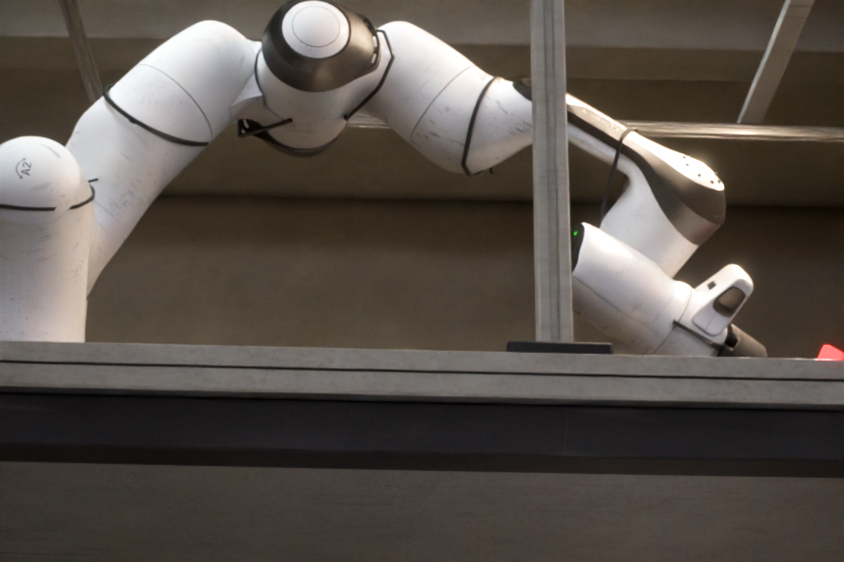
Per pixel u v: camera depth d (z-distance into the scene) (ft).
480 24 10.527
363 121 8.353
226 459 2.850
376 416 2.839
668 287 5.121
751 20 10.595
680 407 2.877
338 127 5.582
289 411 2.835
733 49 10.512
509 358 2.859
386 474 3.249
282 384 2.821
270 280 13.600
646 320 5.083
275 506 3.462
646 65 10.695
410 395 2.830
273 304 13.506
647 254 5.272
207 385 2.814
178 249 13.702
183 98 5.224
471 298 13.575
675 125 8.432
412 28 5.528
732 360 2.876
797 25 7.606
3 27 10.428
